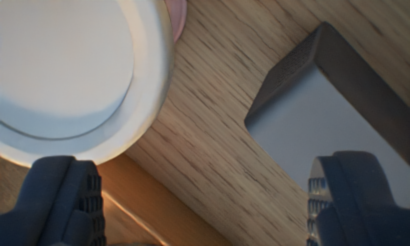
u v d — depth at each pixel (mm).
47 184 117
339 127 250
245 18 331
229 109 346
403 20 317
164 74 243
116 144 254
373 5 318
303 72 250
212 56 340
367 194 112
